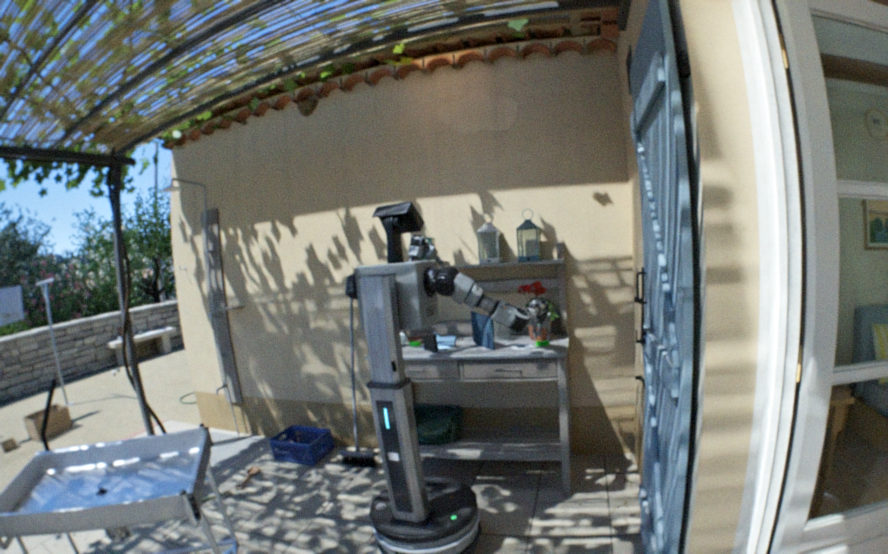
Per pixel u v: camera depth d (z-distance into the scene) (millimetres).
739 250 989
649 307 1606
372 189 2661
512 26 2030
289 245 2794
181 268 2969
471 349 2323
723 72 926
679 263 1069
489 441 2509
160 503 871
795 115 1018
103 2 799
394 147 2604
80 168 1885
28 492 730
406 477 1619
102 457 1098
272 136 2694
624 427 2693
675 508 1129
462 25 1814
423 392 2823
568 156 2490
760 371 1024
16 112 994
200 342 3044
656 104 1163
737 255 992
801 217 1058
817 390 921
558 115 2459
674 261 1130
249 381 3018
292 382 2956
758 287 996
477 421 2806
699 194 1011
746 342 1019
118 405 3500
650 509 1583
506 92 2472
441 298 2711
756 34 844
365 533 1930
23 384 3331
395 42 1973
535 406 2742
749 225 977
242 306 2898
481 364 2212
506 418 2778
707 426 1063
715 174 970
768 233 973
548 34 2324
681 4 909
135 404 3595
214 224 2836
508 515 2111
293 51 1797
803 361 953
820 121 828
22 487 713
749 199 968
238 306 2888
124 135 1998
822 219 863
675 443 1156
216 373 3063
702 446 1072
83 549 1223
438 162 2586
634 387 2648
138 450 1208
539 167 2520
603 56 2369
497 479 2498
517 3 1743
